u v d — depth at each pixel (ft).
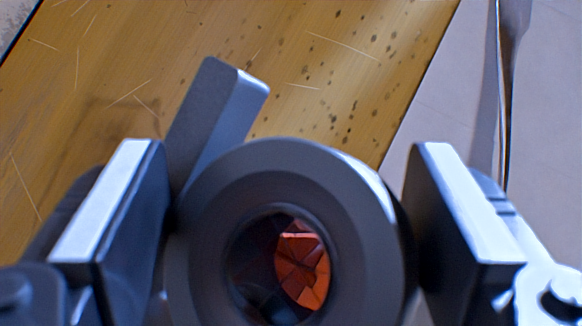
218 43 0.895
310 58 0.897
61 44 0.888
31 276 0.184
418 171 0.291
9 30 0.871
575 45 0.908
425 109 0.890
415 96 0.892
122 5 0.897
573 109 0.897
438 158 0.279
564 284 0.180
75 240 0.208
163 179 0.305
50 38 0.889
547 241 0.874
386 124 0.889
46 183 0.865
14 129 0.872
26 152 0.869
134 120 0.879
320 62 0.897
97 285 0.205
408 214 0.313
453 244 0.232
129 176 0.255
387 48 0.902
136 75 0.886
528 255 0.226
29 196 0.862
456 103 0.893
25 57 0.885
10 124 0.873
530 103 0.896
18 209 0.860
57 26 0.891
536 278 0.189
